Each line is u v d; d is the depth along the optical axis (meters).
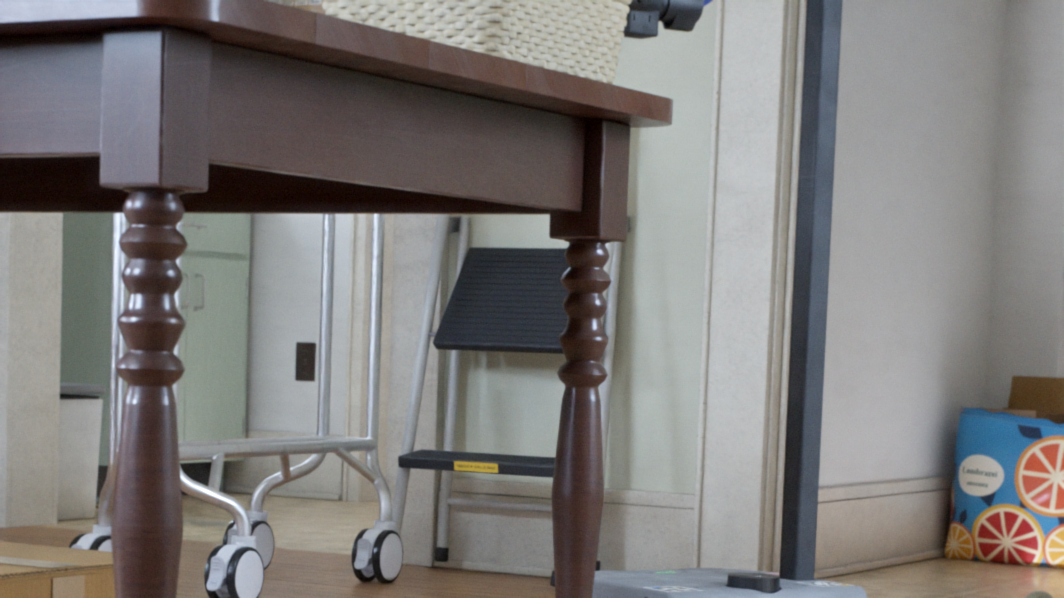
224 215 6.845
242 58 2.115
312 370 6.934
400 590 4.483
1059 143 5.778
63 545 5.174
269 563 4.760
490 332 4.728
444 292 4.923
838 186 4.990
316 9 6.838
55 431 5.699
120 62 2.006
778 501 4.622
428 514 4.970
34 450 5.639
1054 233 5.798
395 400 4.994
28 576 2.274
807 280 3.241
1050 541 5.435
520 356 4.856
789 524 3.283
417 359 4.801
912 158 5.352
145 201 2.016
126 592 2.047
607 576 3.241
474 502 4.859
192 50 2.015
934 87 5.437
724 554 4.628
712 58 4.597
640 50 4.675
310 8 6.817
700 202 4.629
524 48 2.528
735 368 4.591
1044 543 5.443
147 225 2.022
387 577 4.587
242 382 6.982
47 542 5.233
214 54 2.079
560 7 2.572
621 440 4.750
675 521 4.680
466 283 4.826
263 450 4.353
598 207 2.678
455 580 4.706
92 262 6.499
